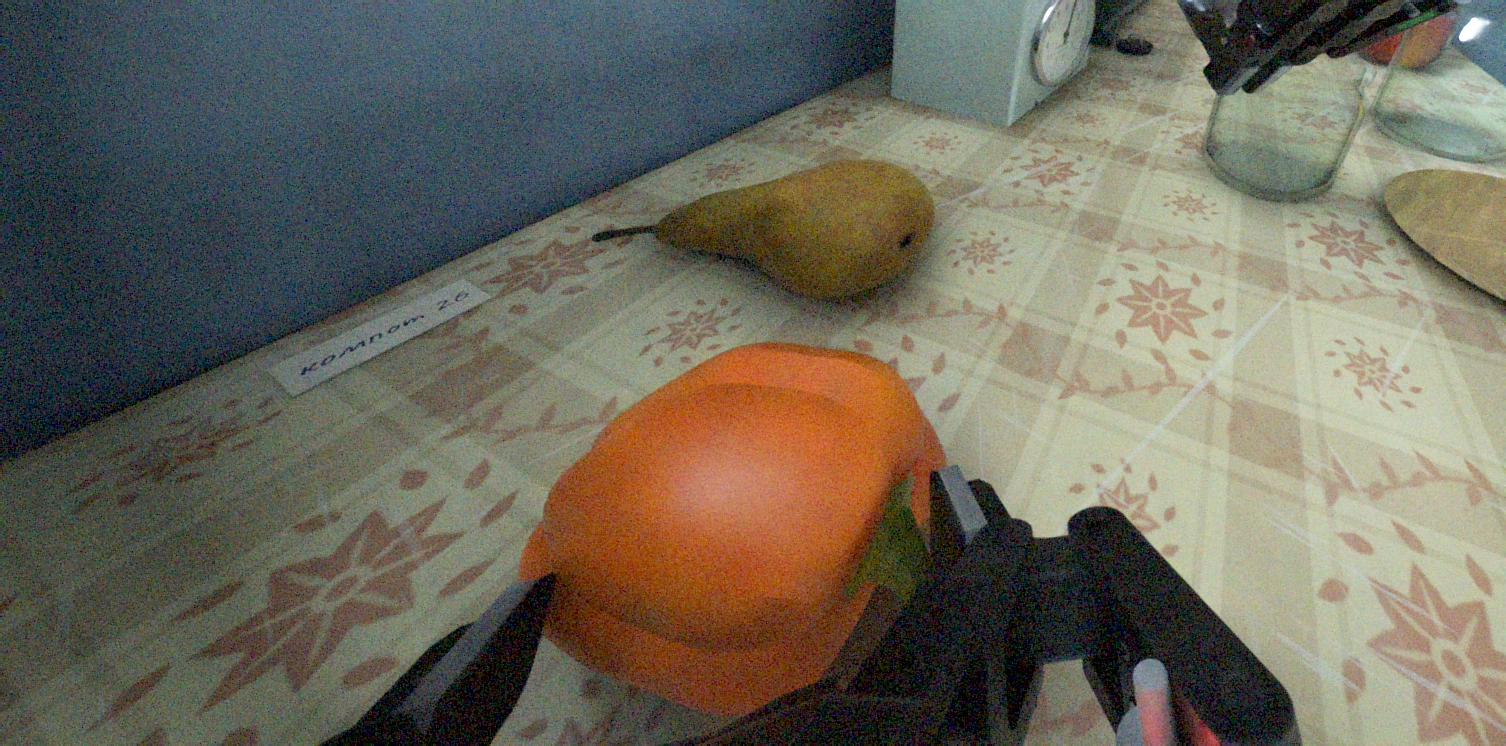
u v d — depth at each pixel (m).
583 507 0.110
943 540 0.117
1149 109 0.451
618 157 0.318
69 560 0.133
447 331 0.202
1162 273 0.258
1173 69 0.558
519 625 0.095
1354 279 0.263
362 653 0.121
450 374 0.186
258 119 0.192
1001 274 0.251
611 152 0.313
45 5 0.153
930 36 0.409
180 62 0.175
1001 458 0.171
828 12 0.454
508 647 0.092
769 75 0.411
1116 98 0.470
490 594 0.132
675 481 0.109
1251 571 0.146
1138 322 0.228
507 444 0.165
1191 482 0.168
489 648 0.087
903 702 0.063
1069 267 0.258
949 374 0.199
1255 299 0.246
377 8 0.212
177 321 0.187
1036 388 0.195
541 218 0.288
